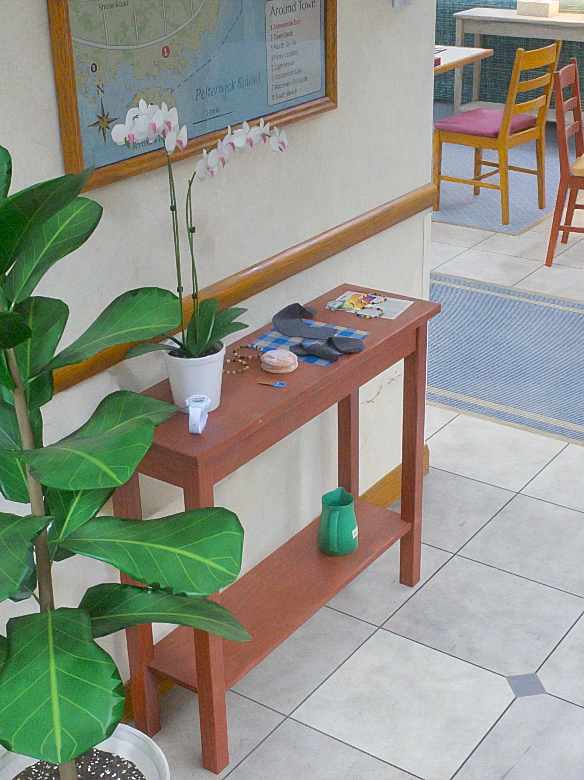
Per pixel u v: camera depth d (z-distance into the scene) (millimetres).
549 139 7600
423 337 2819
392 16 2904
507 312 4877
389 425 3403
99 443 1614
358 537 2969
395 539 2970
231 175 2522
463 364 4410
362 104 2885
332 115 2788
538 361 4419
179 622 1870
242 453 2307
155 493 2562
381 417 3350
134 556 1735
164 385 2419
